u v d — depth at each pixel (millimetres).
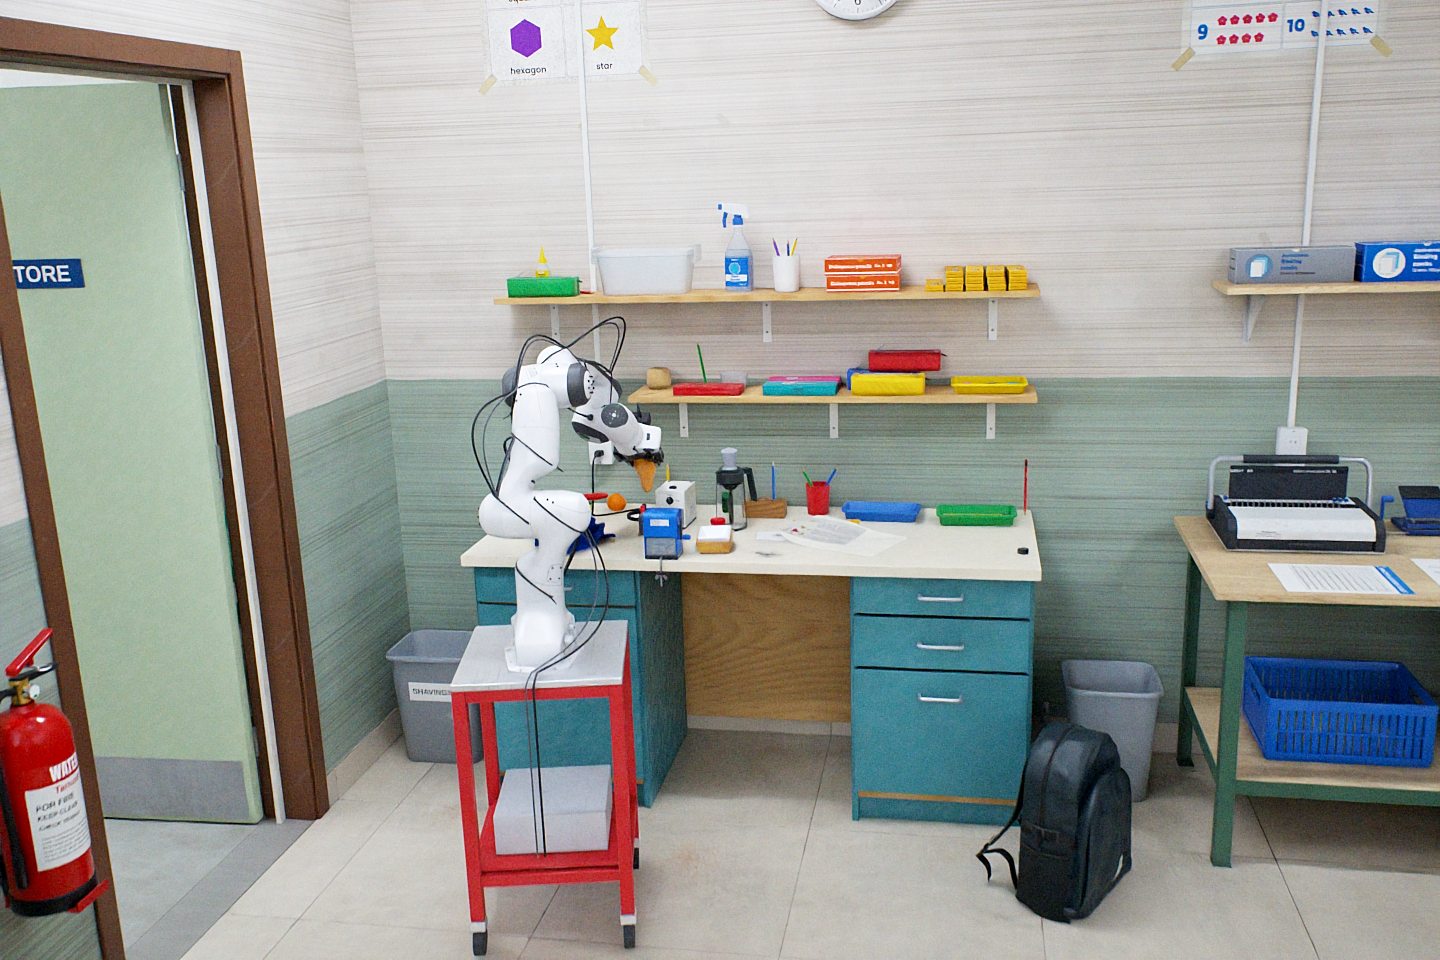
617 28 3724
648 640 3657
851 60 3629
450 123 3882
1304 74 3432
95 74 2879
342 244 3823
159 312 3350
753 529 3721
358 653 3958
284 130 3494
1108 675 3781
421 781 3925
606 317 3941
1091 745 3075
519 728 3706
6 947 2525
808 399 3685
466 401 4092
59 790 2418
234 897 3332
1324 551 3357
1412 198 3458
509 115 3844
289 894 3336
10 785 2377
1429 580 3133
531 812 3045
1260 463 3540
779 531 3692
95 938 2781
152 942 3150
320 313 3698
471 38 3809
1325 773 3280
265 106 3399
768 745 4084
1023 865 3138
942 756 3490
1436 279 3367
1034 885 3113
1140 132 3539
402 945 3098
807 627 4034
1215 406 3679
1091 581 3867
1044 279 3679
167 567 3530
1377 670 3537
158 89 3205
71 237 3335
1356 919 3079
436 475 4173
